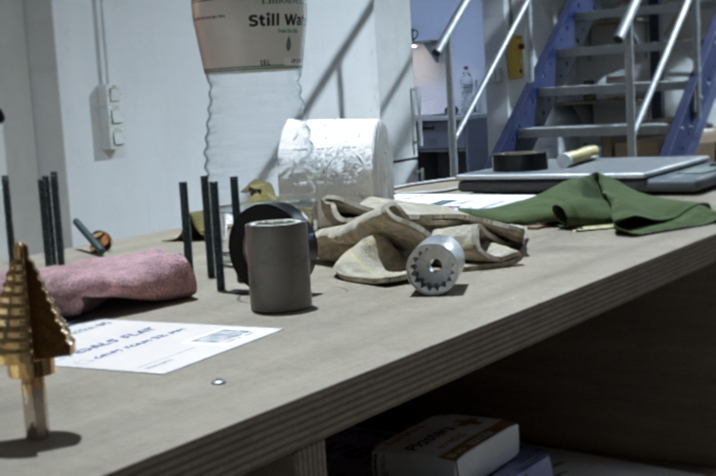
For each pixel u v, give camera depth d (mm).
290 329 662
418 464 756
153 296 754
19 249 465
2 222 4502
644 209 1033
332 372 557
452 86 5143
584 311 748
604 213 1023
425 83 8914
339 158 1018
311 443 523
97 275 726
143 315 731
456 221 887
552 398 1049
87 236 1041
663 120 6692
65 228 4594
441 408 1115
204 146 5214
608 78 7928
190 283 772
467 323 650
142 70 4902
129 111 4807
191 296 790
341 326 662
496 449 788
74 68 4570
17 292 462
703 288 960
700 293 962
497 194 1358
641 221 1012
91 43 4636
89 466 435
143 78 4907
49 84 4536
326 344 618
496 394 1080
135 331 679
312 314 702
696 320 967
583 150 1421
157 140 4981
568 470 984
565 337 1034
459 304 707
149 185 4950
